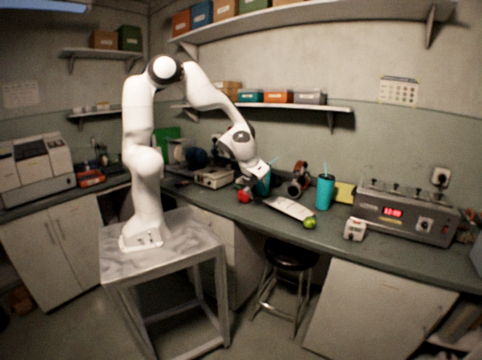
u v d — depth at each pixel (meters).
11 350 0.716
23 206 0.942
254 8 0.995
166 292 1.514
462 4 0.544
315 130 1.248
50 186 1.088
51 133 1.235
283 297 1.500
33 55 1.096
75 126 1.567
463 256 0.582
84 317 1.156
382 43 0.869
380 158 1.061
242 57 1.383
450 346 0.536
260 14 0.986
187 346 1.091
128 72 1.861
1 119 1.024
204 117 1.755
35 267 0.982
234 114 0.826
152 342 1.086
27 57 1.062
